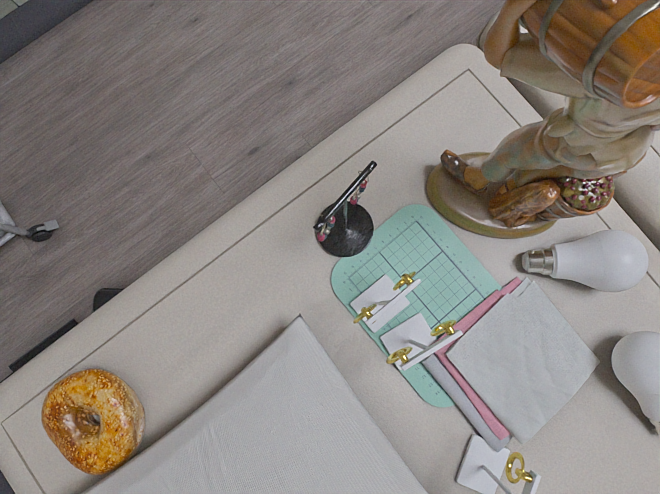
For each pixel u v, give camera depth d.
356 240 0.419
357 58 1.228
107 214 1.160
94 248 1.147
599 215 0.432
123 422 0.370
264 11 1.248
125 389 0.384
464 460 0.391
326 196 0.434
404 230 0.424
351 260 0.420
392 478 0.334
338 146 0.444
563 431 0.401
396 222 0.425
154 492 0.326
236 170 1.180
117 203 1.165
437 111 0.448
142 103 1.206
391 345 0.403
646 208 0.455
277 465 0.321
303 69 1.223
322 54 1.229
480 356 0.394
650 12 0.144
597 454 0.398
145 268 1.140
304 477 0.317
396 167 0.438
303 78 1.219
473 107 0.448
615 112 0.218
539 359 0.397
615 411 0.404
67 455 0.370
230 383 0.364
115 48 1.229
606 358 0.412
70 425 0.371
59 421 0.368
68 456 0.370
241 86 1.214
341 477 0.320
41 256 1.143
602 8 0.152
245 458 0.325
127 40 1.233
